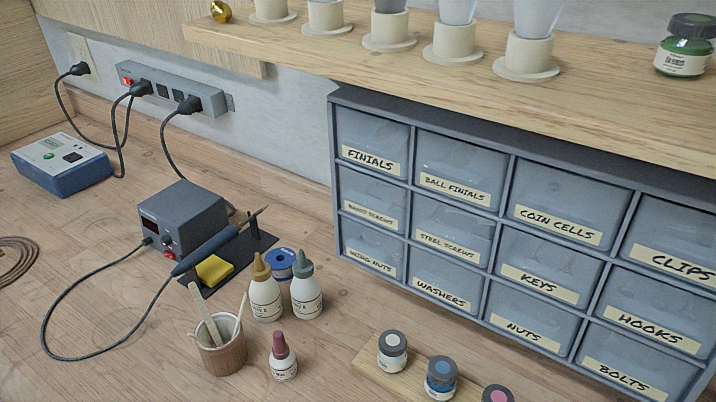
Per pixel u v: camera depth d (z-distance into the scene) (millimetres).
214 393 614
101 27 978
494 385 553
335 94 543
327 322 702
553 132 361
